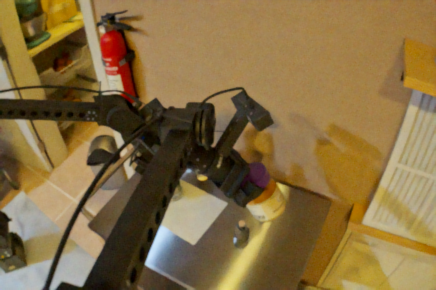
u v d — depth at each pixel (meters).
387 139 0.772
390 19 0.589
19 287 0.708
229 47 0.857
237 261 0.785
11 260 0.723
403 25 0.580
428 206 0.758
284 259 0.781
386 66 0.661
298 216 0.882
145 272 1.117
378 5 0.586
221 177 0.602
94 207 1.959
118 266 0.245
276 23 0.744
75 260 0.799
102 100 0.656
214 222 0.882
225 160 0.600
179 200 0.944
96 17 1.036
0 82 1.682
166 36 0.940
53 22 2.045
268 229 0.856
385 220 0.852
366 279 1.175
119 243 0.270
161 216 0.340
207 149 0.539
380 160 0.822
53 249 0.821
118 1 0.941
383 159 0.815
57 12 2.045
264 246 0.815
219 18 0.813
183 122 0.470
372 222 0.870
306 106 0.849
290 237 0.831
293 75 0.812
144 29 0.964
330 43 0.704
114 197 0.956
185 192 0.967
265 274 0.752
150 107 0.734
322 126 0.861
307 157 0.957
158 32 0.945
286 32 0.746
